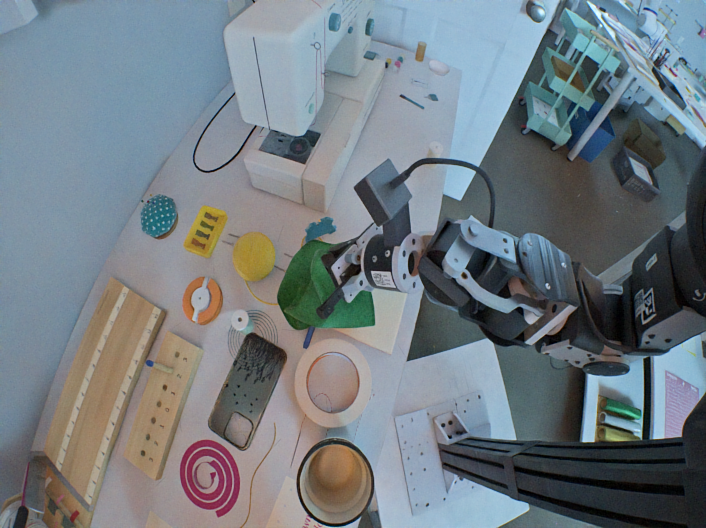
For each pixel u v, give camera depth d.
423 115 0.654
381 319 0.458
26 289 0.298
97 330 0.399
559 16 2.628
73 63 0.275
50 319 0.356
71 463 0.309
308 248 0.488
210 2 0.493
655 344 0.173
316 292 0.449
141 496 0.327
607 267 1.423
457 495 0.582
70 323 0.405
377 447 0.389
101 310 0.413
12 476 0.263
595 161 1.798
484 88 0.955
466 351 0.728
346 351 0.421
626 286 0.211
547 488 0.258
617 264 0.990
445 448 0.582
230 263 0.483
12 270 0.267
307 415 0.384
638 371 1.058
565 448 0.275
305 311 0.429
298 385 0.399
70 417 0.337
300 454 0.380
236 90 0.359
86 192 0.385
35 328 0.325
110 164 0.420
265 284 0.473
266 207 0.529
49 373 0.362
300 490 0.264
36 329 0.327
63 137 0.306
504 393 0.688
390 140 0.612
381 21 0.883
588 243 1.477
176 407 0.371
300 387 0.398
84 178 0.372
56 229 0.340
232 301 0.459
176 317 0.441
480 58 0.865
